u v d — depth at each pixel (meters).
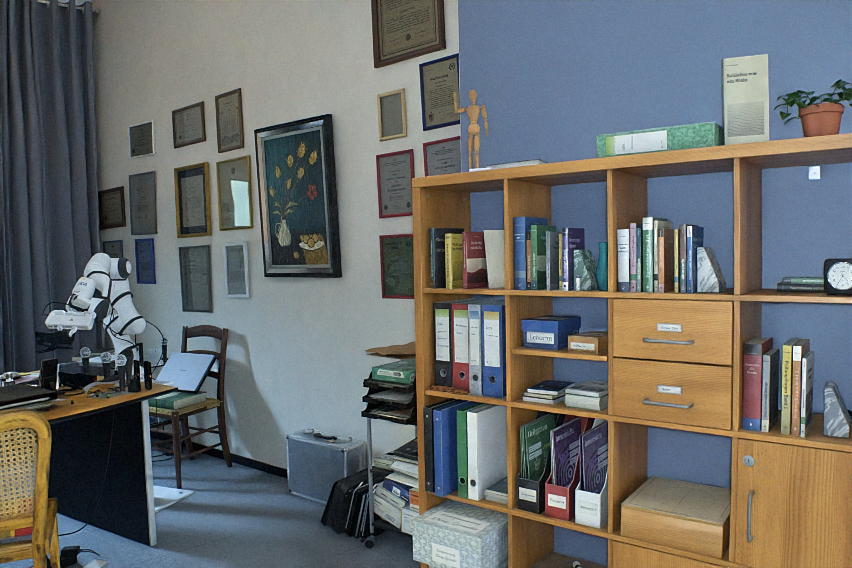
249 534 3.110
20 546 1.966
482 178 2.205
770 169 1.977
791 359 1.697
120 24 4.853
